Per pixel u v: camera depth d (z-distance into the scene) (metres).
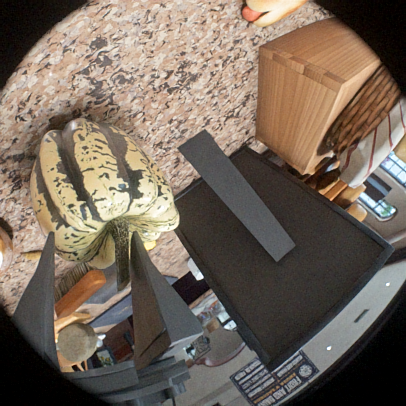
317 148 0.297
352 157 0.238
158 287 0.115
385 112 0.209
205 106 0.279
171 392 0.082
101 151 0.127
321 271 0.243
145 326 0.120
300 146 0.317
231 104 0.307
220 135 0.346
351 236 0.254
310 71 0.215
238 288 0.263
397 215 6.683
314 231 0.275
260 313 0.238
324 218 0.281
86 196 0.117
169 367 0.090
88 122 0.146
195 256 0.306
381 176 6.480
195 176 0.389
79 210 0.112
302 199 0.309
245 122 0.361
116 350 7.870
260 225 0.274
